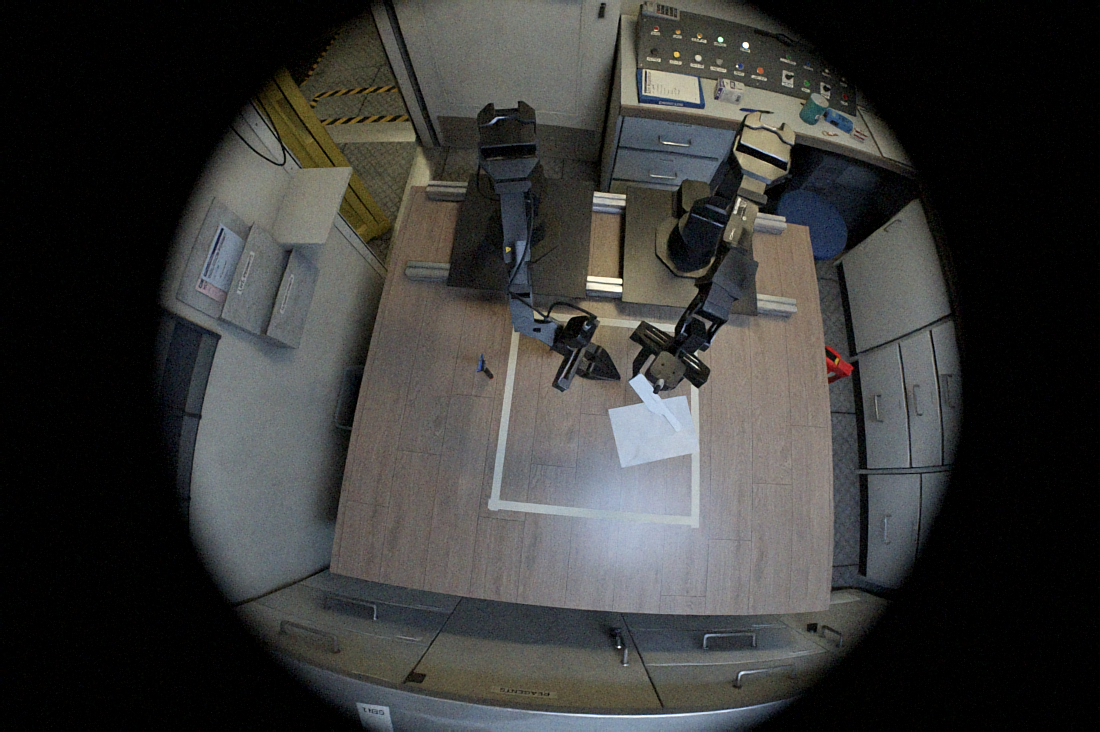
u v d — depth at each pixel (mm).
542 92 1612
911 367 1311
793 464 892
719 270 524
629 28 1296
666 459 893
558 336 642
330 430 1330
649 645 966
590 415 918
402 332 967
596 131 1792
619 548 840
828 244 1338
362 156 2022
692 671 821
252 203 850
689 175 1488
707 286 535
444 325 973
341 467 1416
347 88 2187
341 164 1396
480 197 1023
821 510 862
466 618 1054
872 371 1540
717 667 836
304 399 1166
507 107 1718
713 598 811
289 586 1044
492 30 1334
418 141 2049
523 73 1525
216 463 803
